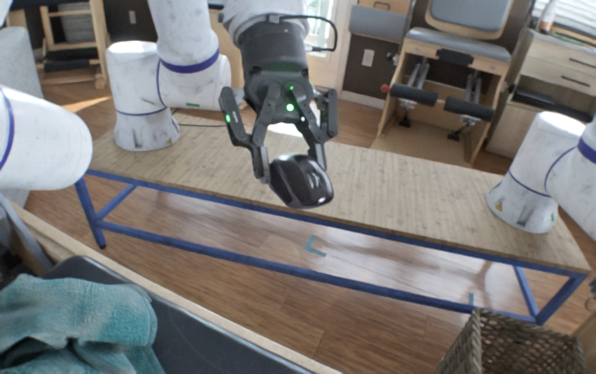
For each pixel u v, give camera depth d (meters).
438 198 0.925
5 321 0.267
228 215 1.326
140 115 0.911
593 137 0.586
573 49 1.568
